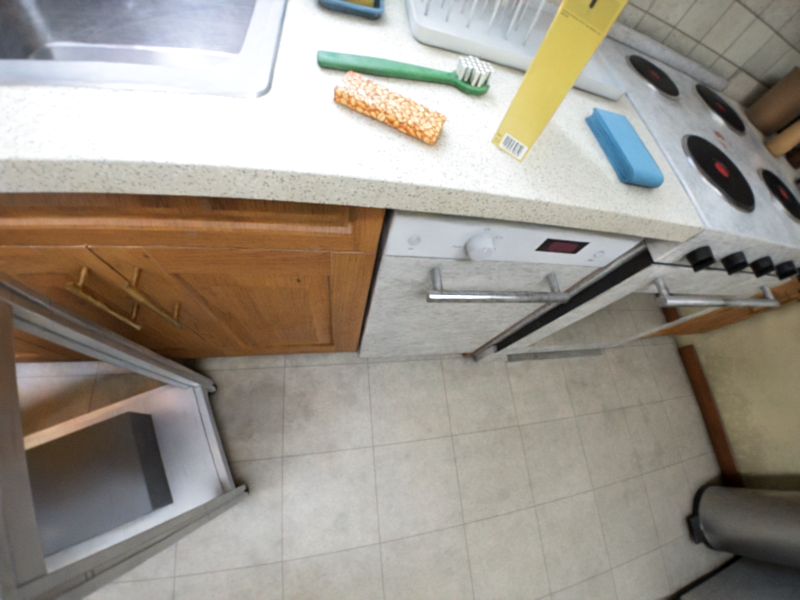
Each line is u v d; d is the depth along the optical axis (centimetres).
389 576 88.3
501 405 119.5
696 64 68.4
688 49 67.5
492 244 41.7
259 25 31.0
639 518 116.5
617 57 58.1
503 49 39.6
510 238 43.0
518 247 45.6
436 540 95.5
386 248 42.2
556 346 103.0
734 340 133.5
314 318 67.2
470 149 31.9
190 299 51.4
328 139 27.1
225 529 82.2
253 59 28.5
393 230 38.3
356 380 108.4
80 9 40.3
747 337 128.2
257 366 101.3
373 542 90.8
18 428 26.5
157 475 68.1
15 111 20.0
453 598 90.2
